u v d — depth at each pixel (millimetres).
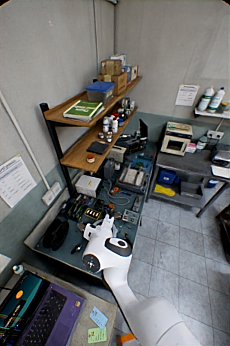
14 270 838
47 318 733
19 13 581
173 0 1155
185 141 1596
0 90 586
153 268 1595
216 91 1378
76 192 1356
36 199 945
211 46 1259
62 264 1421
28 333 696
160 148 1859
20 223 866
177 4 1163
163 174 2082
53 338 687
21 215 857
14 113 661
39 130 823
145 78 1572
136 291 1449
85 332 743
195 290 1472
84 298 833
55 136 854
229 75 1345
